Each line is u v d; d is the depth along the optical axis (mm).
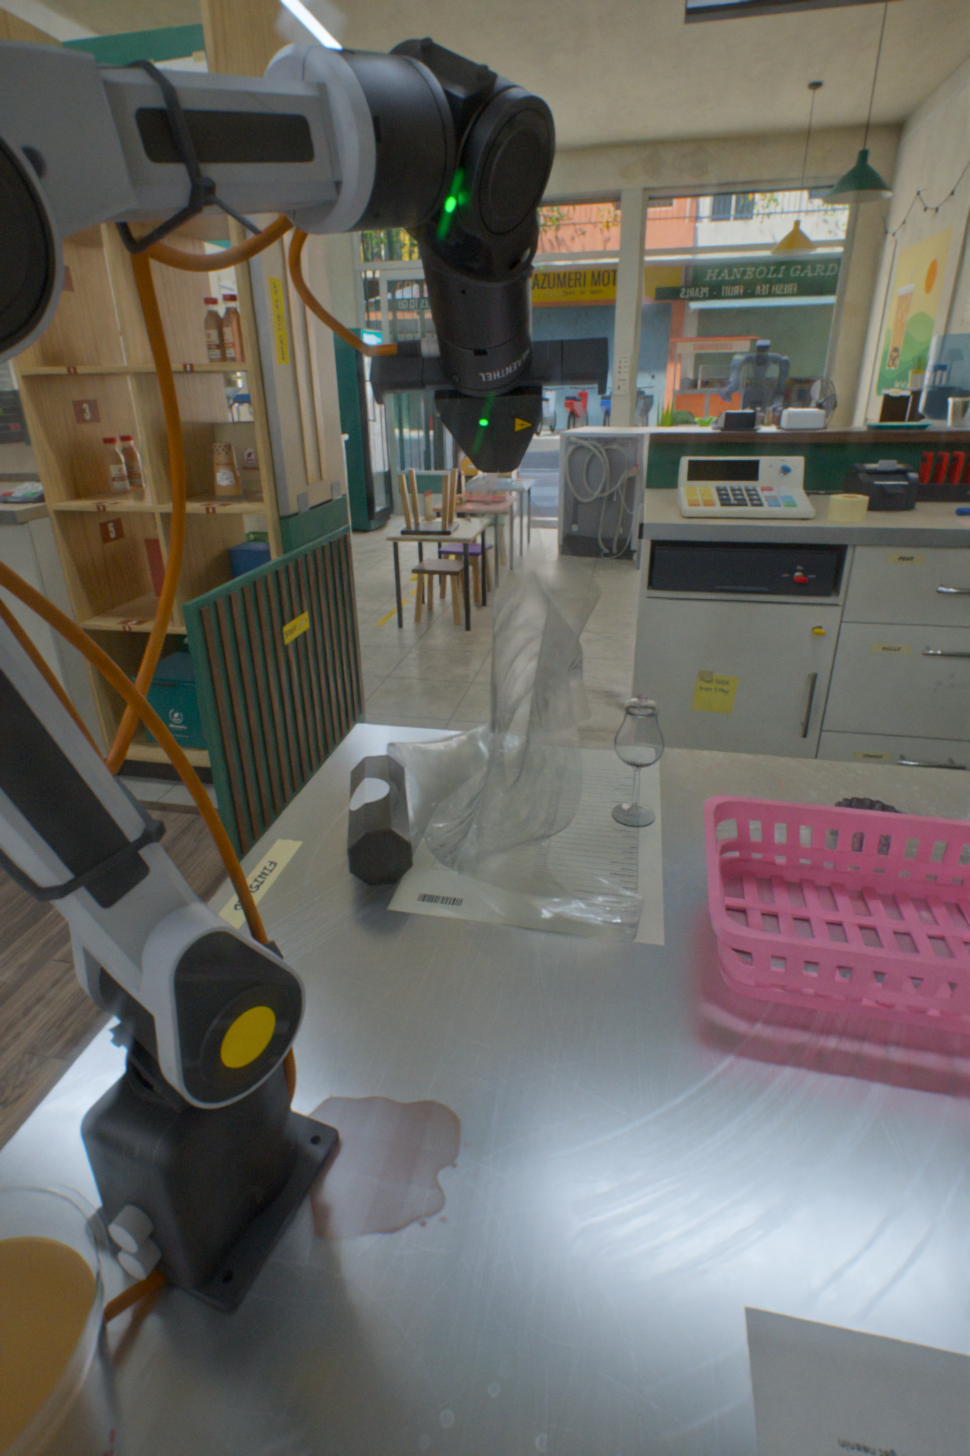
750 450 2147
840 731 1842
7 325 185
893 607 1696
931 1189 369
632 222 6029
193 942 276
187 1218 313
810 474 2139
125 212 231
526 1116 409
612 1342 313
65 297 2165
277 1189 364
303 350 2078
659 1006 479
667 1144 393
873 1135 395
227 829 1814
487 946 532
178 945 274
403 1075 434
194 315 2206
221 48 1664
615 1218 359
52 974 1705
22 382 2036
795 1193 368
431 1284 334
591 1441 284
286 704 2064
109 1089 329
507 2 3568
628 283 6202
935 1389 296
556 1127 403
